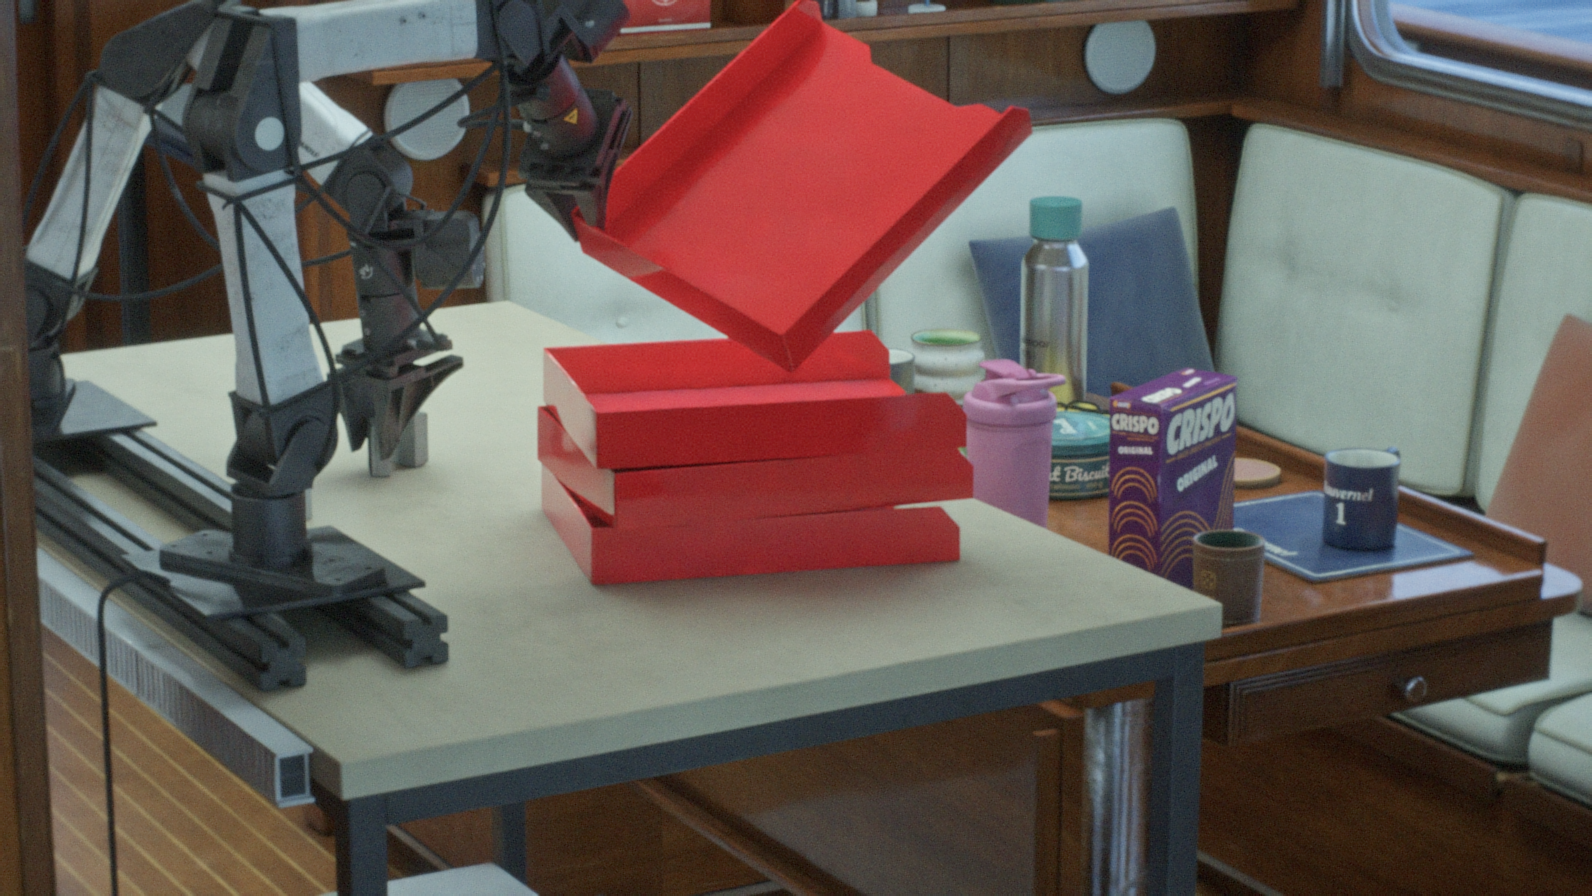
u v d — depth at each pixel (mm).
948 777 3788
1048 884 3622
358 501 3548
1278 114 5512
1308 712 3736
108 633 3179
